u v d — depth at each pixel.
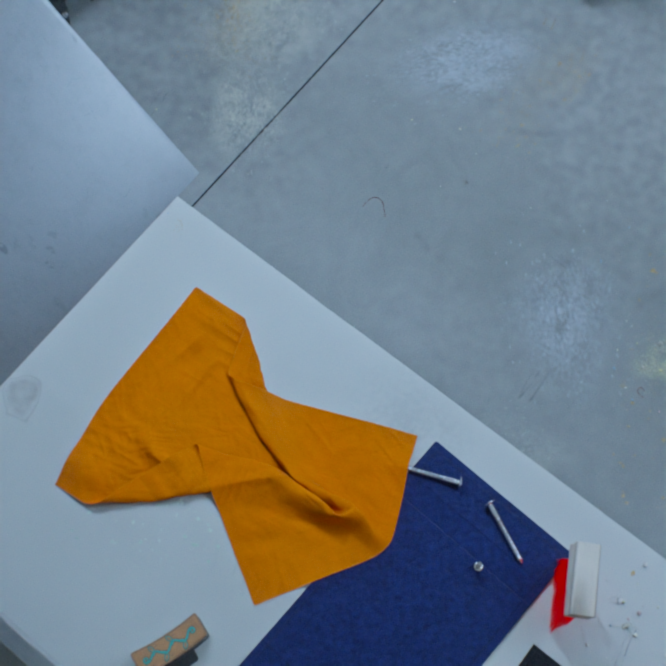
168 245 1.681
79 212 0.971
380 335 2.570
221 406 1.594
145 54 2.830
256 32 2.845
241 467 1.548
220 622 1.498
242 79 2.800
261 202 2.687
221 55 2.825
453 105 2.765
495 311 2.584
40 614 1.506
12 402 1.605
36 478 1.567
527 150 2.720
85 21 2.865
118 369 1.618
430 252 2.636
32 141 0.945
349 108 2.767
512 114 2.754
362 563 1.516
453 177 2.700
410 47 2.822
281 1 2.874
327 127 2.751
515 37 2.826
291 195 2.692
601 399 2.510
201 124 2.760
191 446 1.572
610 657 1.474
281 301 1.648
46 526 1.545
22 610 1.508
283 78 2.799
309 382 1.606
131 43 2.841
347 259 2.634
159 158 1.000
